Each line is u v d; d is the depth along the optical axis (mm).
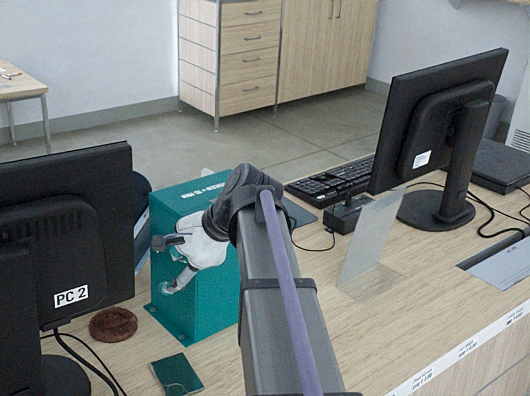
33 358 944
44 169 923
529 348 1555
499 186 1808
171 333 1206
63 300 1000
